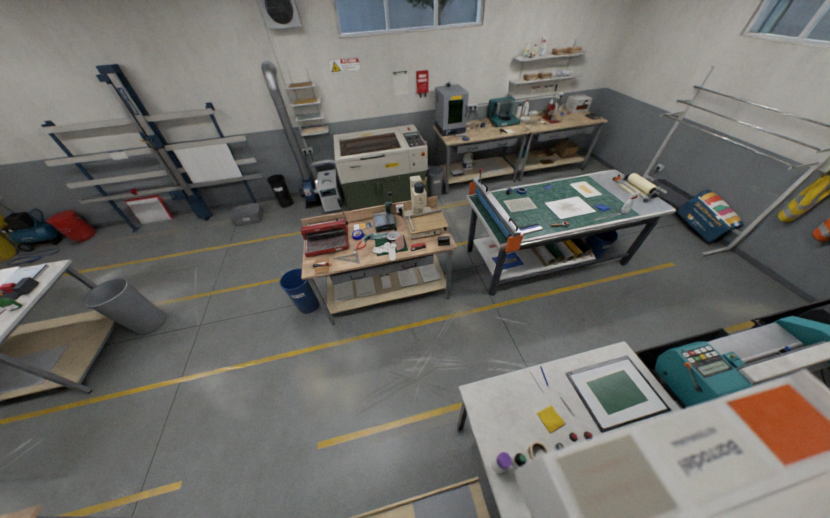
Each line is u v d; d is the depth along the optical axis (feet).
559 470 2.881
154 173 13.084
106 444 7.765
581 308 10.209
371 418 7.954
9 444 7.862
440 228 8.800
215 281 11.856
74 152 12.365
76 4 9.515
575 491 2.761
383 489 6.847
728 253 11.799
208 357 9.454
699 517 2.601
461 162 17.097
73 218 13.554
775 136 10.013
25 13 9.394
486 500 6.629
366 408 8.143
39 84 10.638
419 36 12.384
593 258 10.934
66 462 7.506
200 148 12.876
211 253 13.099
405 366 8.966
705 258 11.655
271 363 9.216
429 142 15.932
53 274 8.382
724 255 11.729
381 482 6.943
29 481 7.245
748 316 9.714
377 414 8.020
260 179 15.132
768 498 2.606
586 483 2.800
